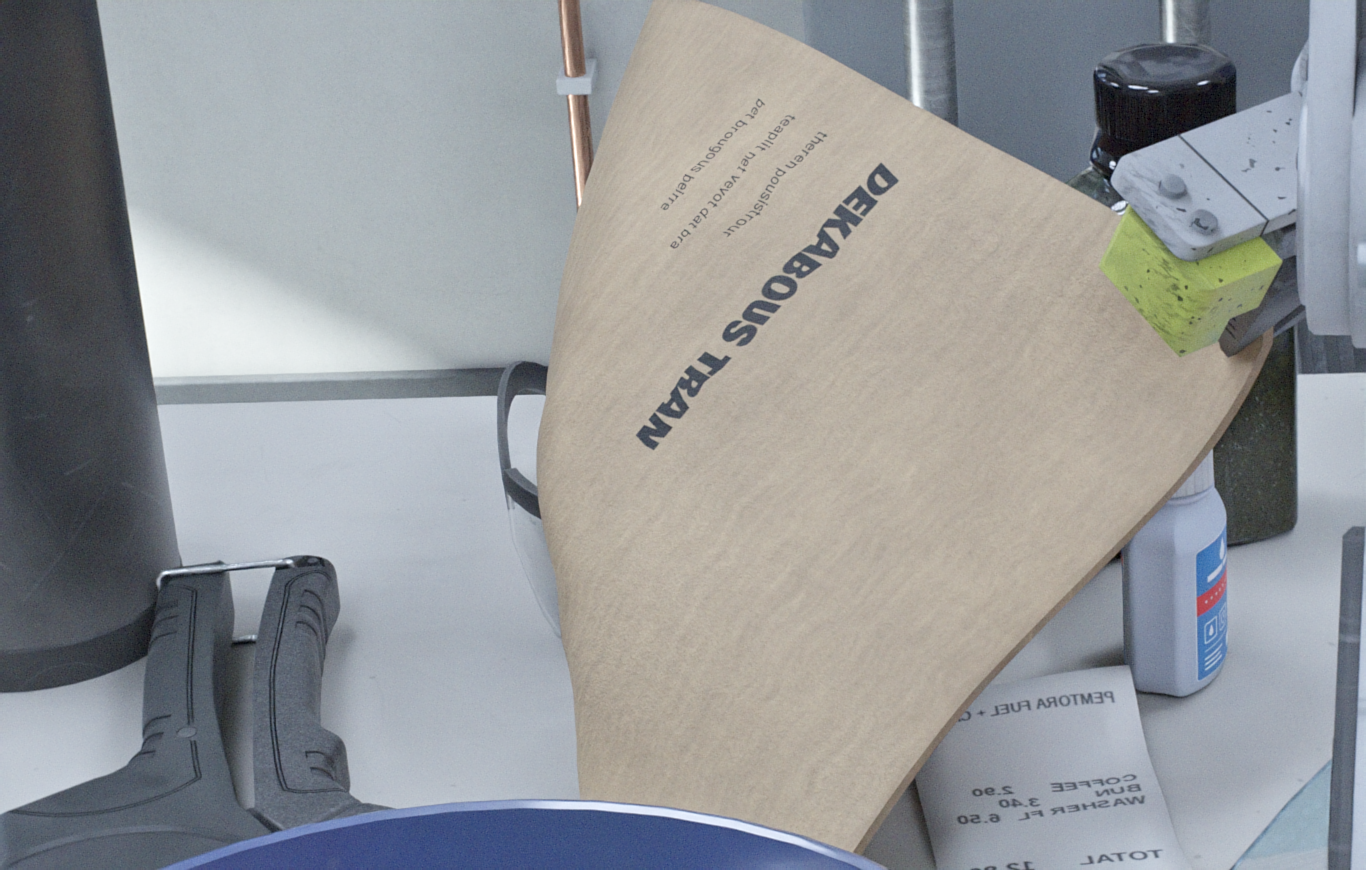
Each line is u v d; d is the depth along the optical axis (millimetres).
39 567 1028
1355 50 607
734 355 979
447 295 2732
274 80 2670
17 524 1022
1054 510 937
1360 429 1126
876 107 1012
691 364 983
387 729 1011
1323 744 971
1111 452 944
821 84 1021
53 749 1014
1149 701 996
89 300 1010
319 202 2708
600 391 990
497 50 2645
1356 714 582
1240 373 941
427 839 830
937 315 972
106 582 1039
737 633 931
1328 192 604
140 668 1050
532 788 979
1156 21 2487
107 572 1039
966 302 972
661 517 957
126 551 1042
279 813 933
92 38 996
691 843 820
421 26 2643
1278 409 1051
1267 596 1041
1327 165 604
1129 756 965
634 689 939
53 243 996
